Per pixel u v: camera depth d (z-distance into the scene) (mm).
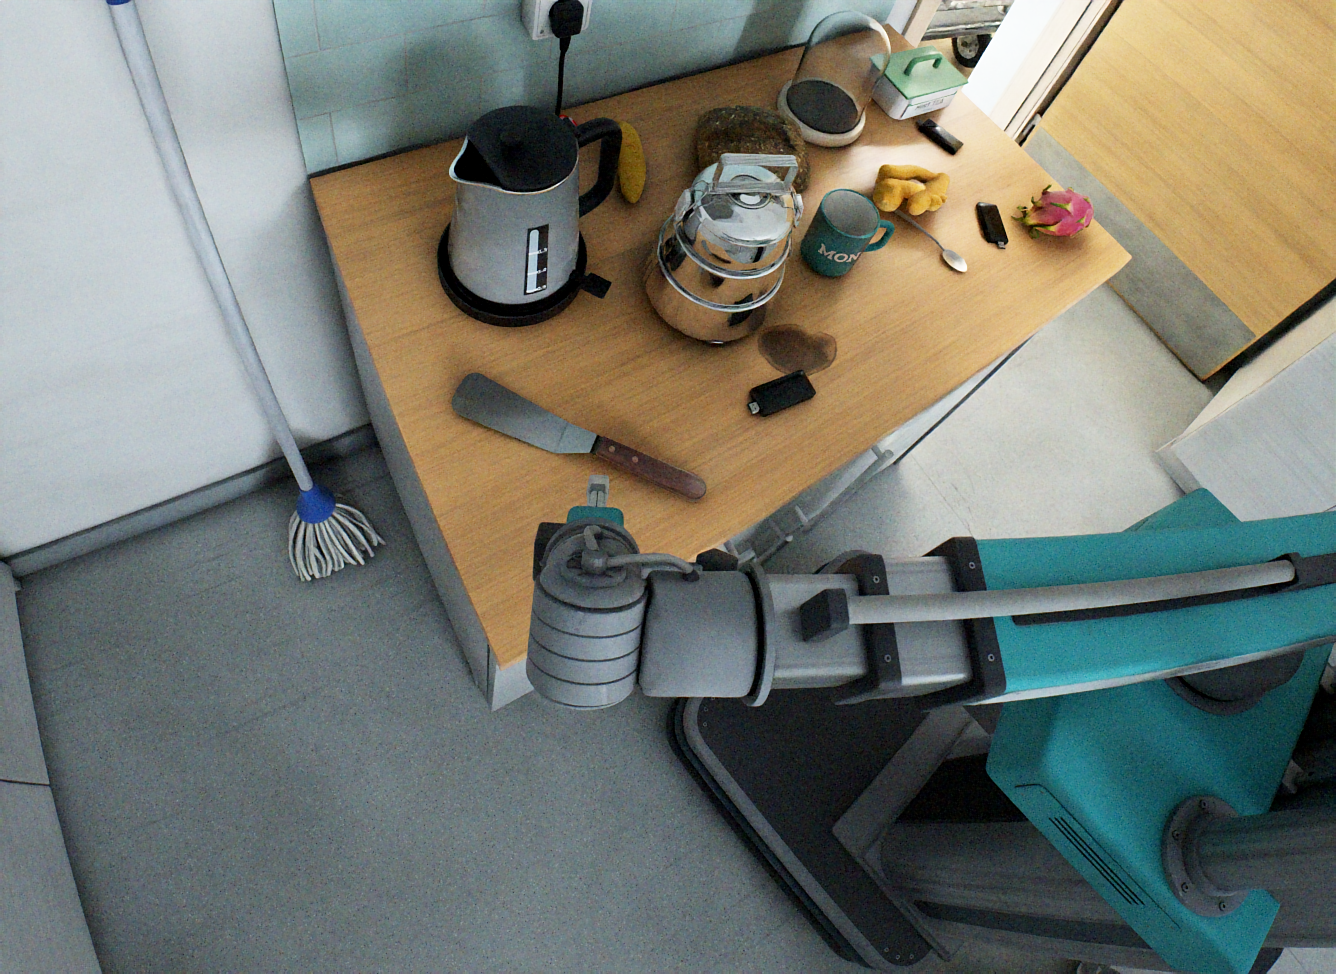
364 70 893
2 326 836
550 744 1240
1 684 942
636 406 830
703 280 831
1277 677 503
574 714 1285
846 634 417
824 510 1099
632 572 432
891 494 1726
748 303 853
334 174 965
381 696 1237
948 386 926
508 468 752
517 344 853
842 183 1146
